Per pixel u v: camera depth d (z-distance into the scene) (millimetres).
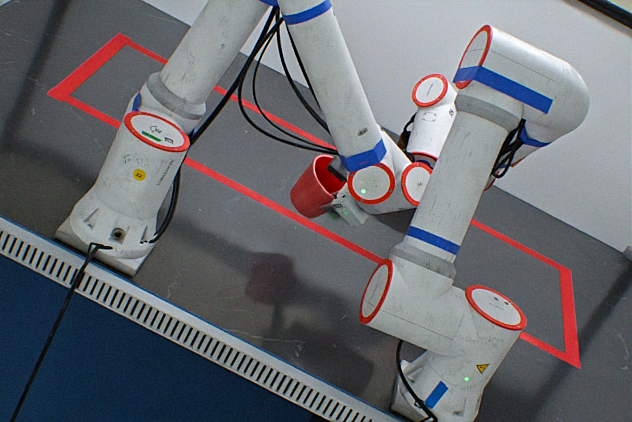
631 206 3162
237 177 2501
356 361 2095
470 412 2024
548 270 2865
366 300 1992
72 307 2832
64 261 1943
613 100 3059
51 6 2817
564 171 3152
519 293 2670
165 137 1949
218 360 1979
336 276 2331
